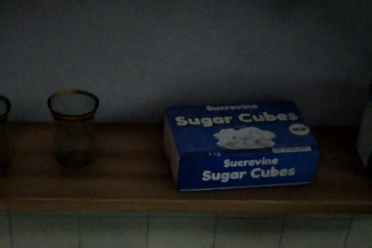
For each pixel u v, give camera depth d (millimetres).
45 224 1145
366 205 939
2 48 967
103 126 1034
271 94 1026
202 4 940
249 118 967
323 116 1051
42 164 964
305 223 1164
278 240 1184
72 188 931
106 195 924
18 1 928
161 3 937
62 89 1009
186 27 959
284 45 980
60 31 956
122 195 925
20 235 1157
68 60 982
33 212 1129
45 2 930
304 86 1020
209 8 943
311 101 1035
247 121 962
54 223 1145
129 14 945
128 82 1006
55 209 925
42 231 1154
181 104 1030
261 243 1187
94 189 932
